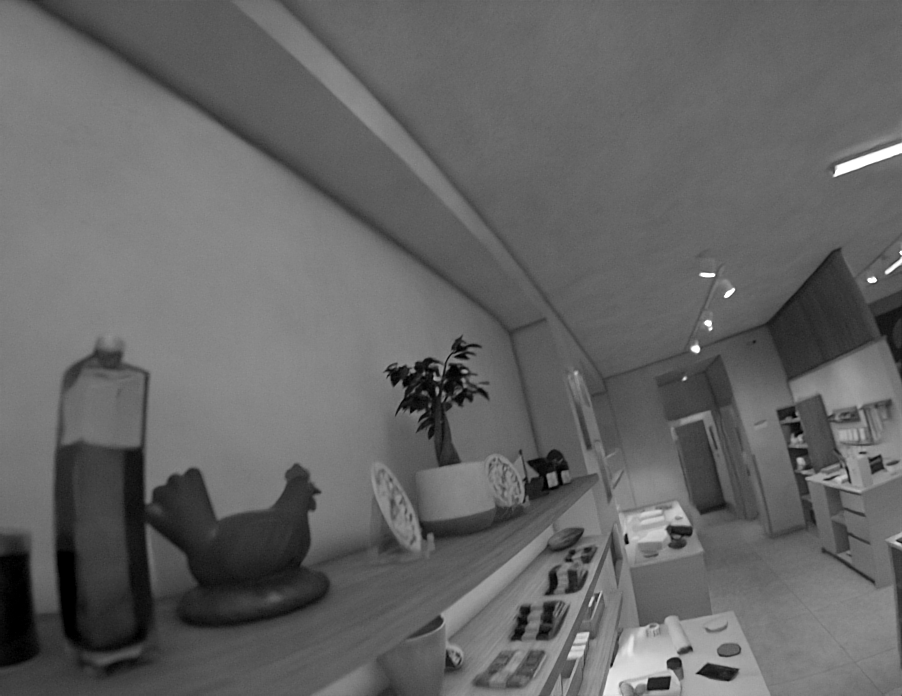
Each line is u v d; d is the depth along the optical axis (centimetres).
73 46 39.3
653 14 75.1
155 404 45.9
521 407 209.7
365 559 59.9
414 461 99.3
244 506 53.2
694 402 600.6
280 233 80.8
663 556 257.0
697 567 236.3
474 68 91.0
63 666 14.4
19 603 14.6
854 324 237.0
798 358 375.0
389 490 64.1
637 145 125.4
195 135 64.0
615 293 258.2
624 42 84.4
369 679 58.5
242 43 56.8
